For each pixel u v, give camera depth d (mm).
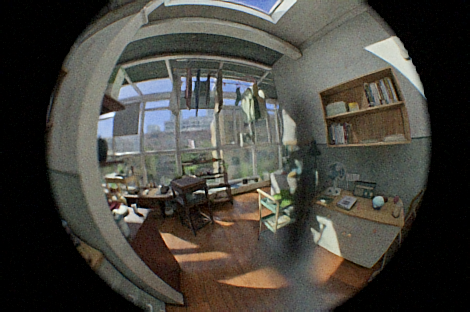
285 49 1051
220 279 432
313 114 51
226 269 567
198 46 1187
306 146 53
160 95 2219
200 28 675
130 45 584
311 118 52
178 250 742
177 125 2435
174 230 1110
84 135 101
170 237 939
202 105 2603
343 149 850
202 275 455
